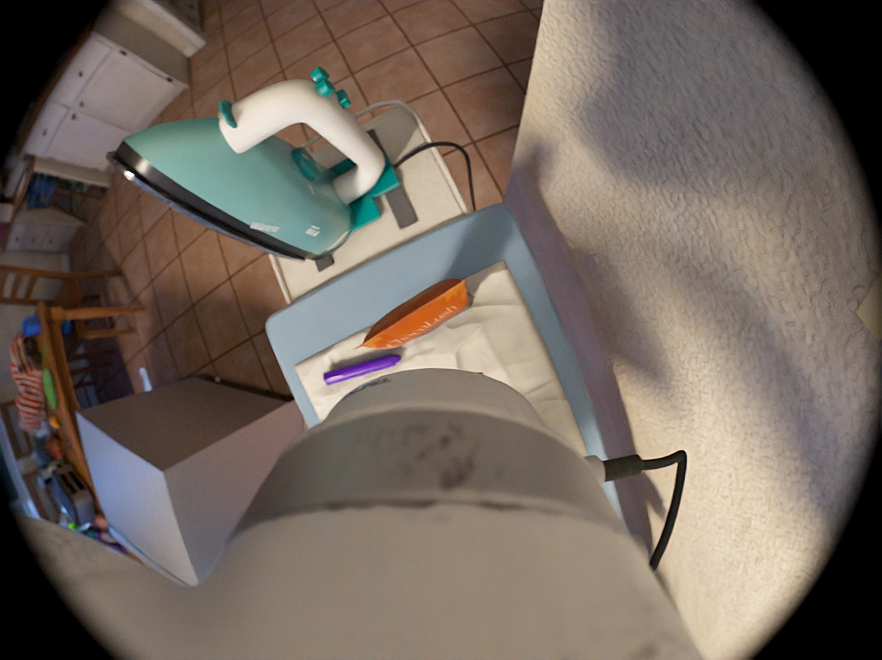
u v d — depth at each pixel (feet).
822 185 0.171
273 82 4.288
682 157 0.427
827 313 0.223
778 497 0.364
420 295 0.696
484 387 0.298
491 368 1.250
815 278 0.233
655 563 0.216
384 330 0.633
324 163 1.322
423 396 0.270
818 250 0.214
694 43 0.244
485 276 1.224
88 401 4.917
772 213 0.280
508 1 3.608
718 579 0.622
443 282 0.683
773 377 0.372
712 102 0.288
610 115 0.571
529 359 1.226
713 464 0.652
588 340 1.651
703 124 0.333
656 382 0.945
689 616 0.875
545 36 0.588
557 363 1.216
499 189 3.990
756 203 0.305
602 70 0.492
